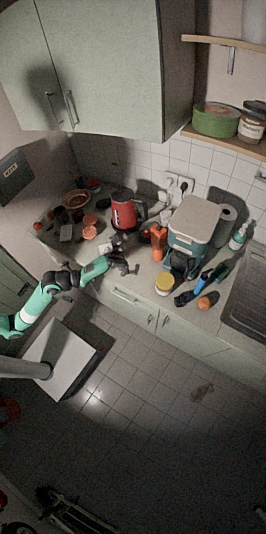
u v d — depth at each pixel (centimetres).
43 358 144.0
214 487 97.4
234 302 84.9
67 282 66.2
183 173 95.0
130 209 99.6
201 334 91.1
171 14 25.4
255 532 59.9
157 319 115.1
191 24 32.6
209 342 94.0
